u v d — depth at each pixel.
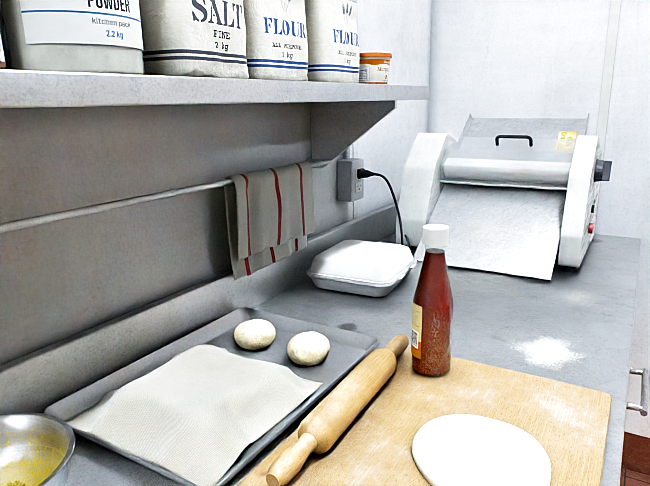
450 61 1.971
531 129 1.712
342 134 1.309
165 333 0.971
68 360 0.806
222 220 1.109
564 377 0.876
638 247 1.618
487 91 1.928
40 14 0.567
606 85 1.731
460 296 1.242
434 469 0.616
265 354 0.971
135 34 0.635
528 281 1.335
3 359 0.747
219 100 0.672
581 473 0.617
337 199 1.520
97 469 0.674
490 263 1.407
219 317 1.095
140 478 0.656
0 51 0.550
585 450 0.657
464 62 1.946
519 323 1.088
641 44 1.660
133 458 0.657
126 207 0.897
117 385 0.858
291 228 1.224
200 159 1.033
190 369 0.845
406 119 1.883
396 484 0.605
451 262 1.450
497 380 0.823
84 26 0.581
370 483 0.607
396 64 1.758
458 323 1.093
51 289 0.797
